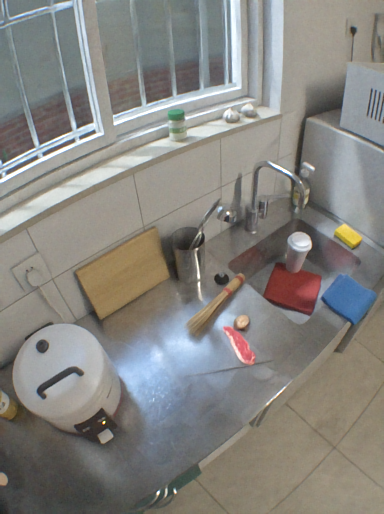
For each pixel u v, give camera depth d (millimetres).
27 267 680
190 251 883
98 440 650
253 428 1357
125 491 558
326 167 1107
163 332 871
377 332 1658
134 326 889
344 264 1103
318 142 1074
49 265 734
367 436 1230
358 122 901
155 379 770
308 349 801
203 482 1176
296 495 1081
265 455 1250
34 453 608
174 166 831
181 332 868
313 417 1359
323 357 1289
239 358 790
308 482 1119
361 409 1343
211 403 717
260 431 1342
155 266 951
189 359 808
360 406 1356
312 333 835
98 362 615
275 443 1289
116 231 826
